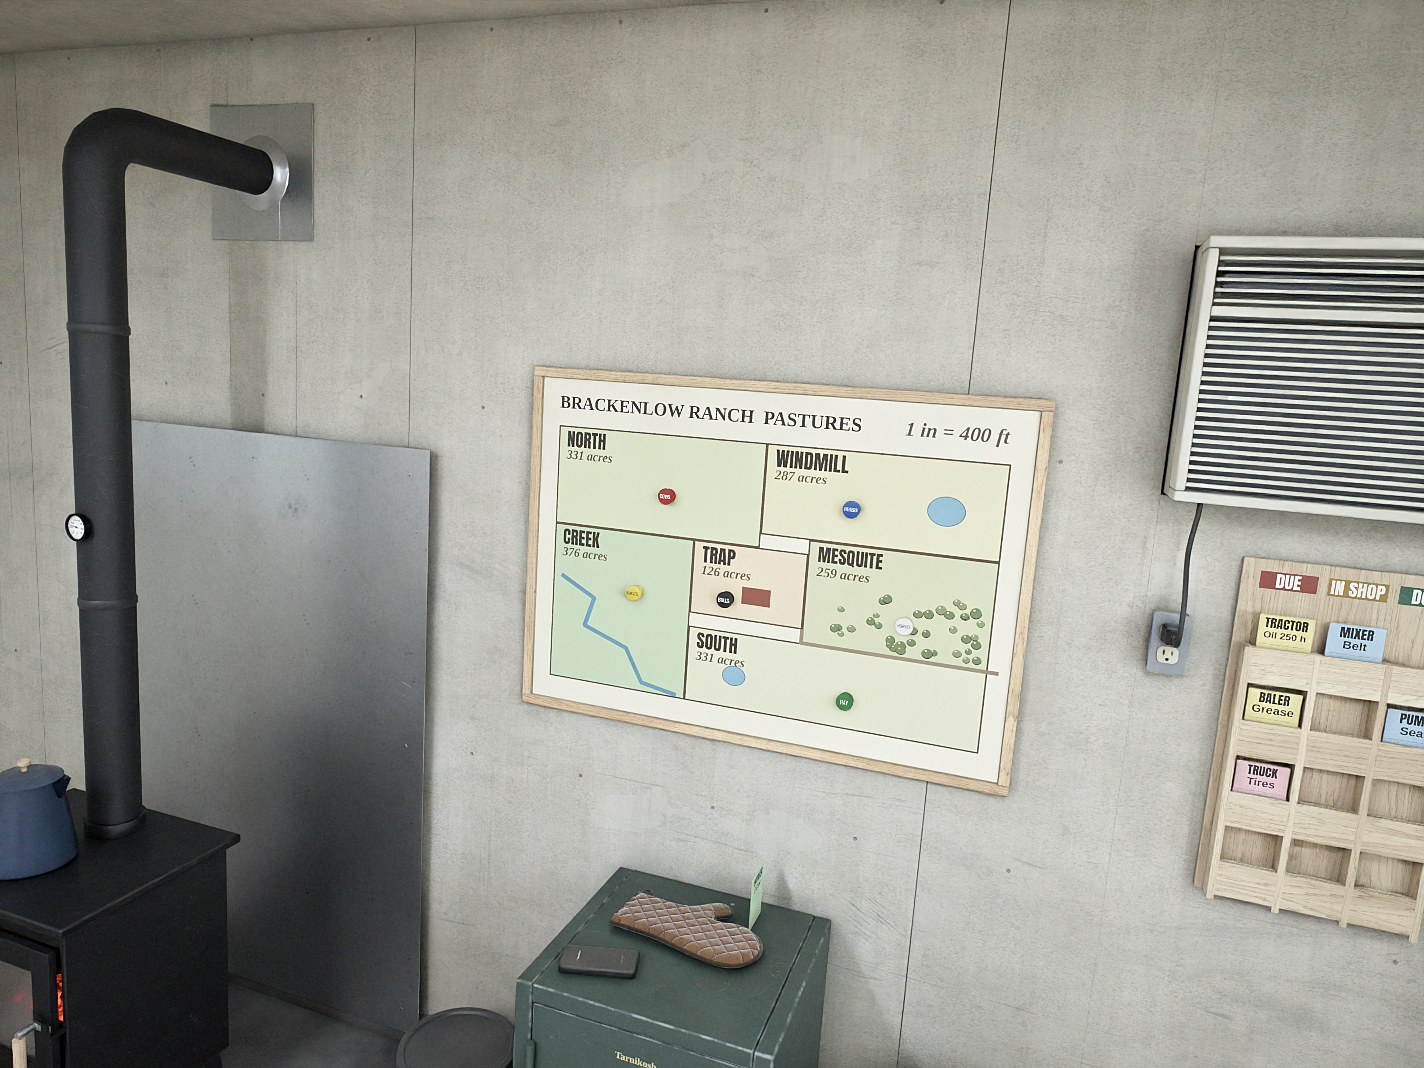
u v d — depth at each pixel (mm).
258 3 1941
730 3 1780
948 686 1785
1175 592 1646
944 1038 1889
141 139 1846
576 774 2102
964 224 1689
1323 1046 1656
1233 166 1539
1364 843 1551
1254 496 1490
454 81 1994
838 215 1761
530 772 2143
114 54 2292
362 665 2226
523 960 2214
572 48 1896
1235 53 1519
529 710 2123
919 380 1748
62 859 1847
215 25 2092
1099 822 1737
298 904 2388
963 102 1664
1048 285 1654
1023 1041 1835
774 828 1957
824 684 1867
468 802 2211
